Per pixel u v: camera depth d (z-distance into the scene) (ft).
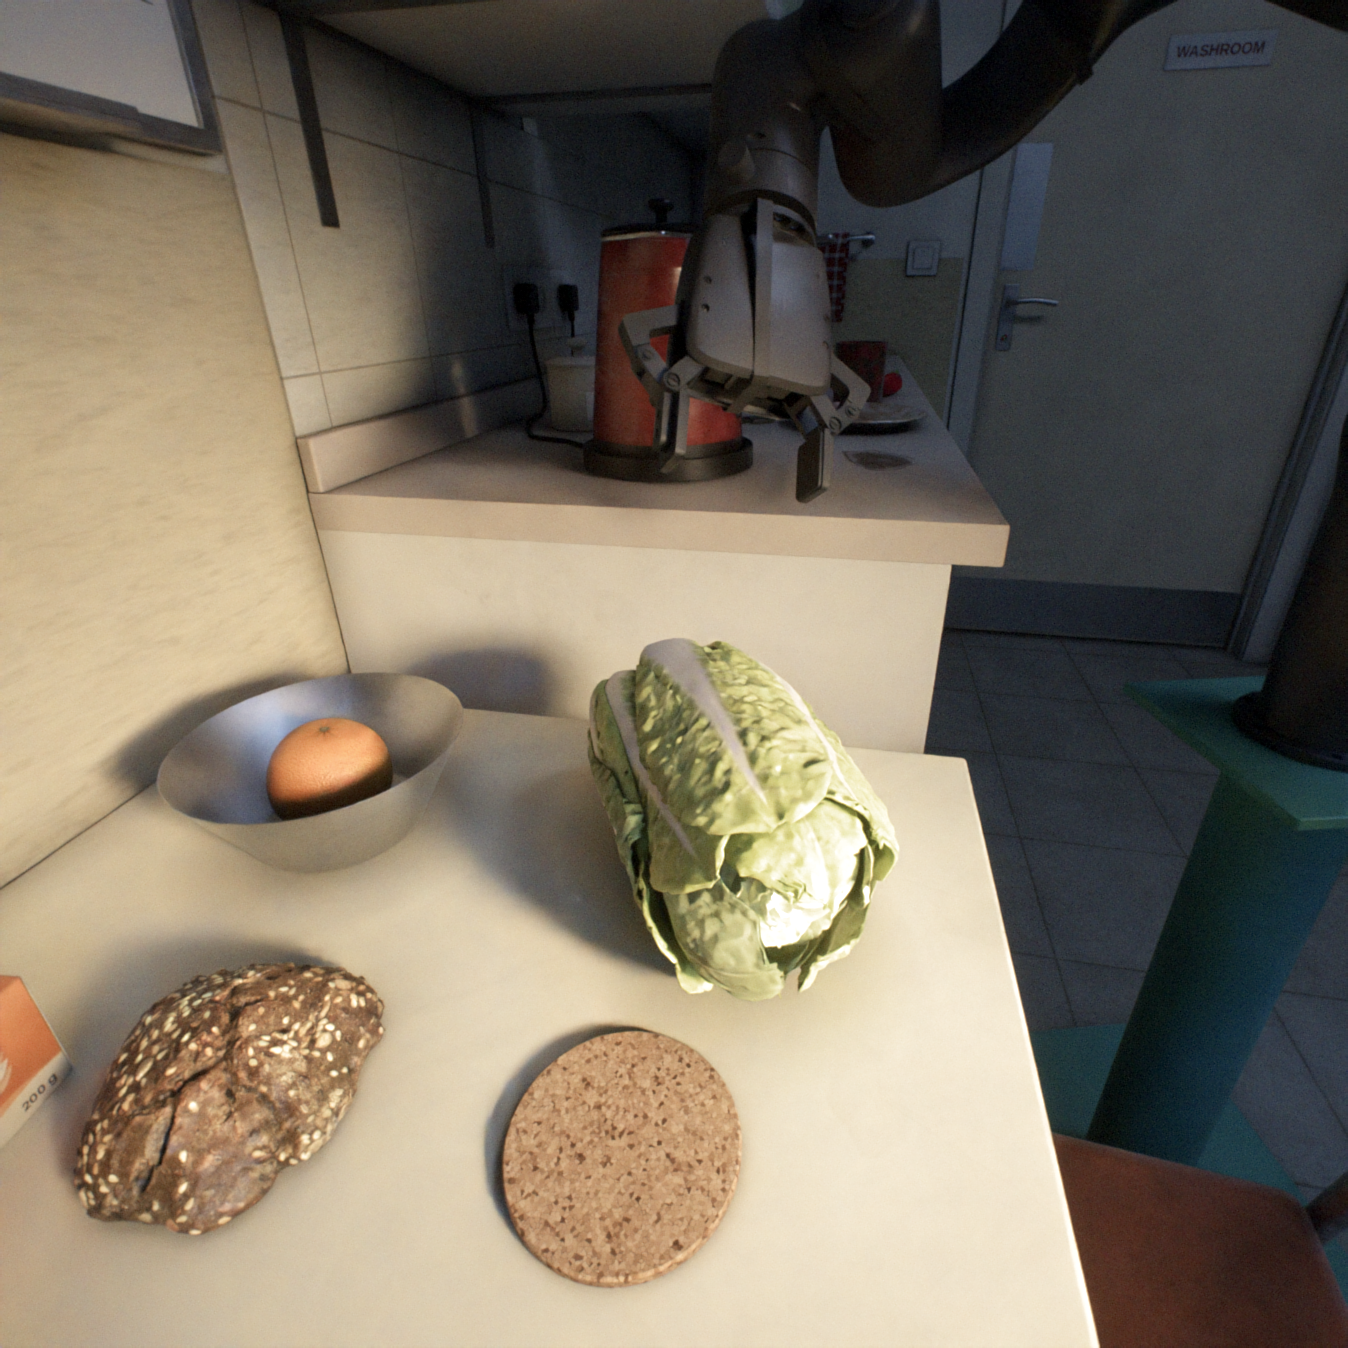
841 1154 1.008
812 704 2.215
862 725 2.212
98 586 1.635
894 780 1.780
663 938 1.138
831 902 1.030
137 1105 0.955
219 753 1.614
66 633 1.575
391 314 2.570
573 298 3.943
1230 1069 2.534
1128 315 6.805
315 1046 1.072
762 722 1.212
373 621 2.400
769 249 1.450
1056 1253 0.902
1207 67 5.962
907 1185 0.972
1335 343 6.510
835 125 1.563
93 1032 1.185
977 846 1.566
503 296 3.368
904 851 1.553
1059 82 1.546
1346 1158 3.279
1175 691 2.378
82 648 1.611
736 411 1.589
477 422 3.124
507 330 3.433
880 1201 0.955
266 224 2.003
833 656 2.133
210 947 1.339
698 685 1.341
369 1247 0.914
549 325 3.857
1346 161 6.049
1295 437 6.949
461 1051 1.150
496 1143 1.025
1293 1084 3.586
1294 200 6.221
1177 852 5.075
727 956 1.050
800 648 2.142
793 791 1.091
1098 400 7.153
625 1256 0.886
